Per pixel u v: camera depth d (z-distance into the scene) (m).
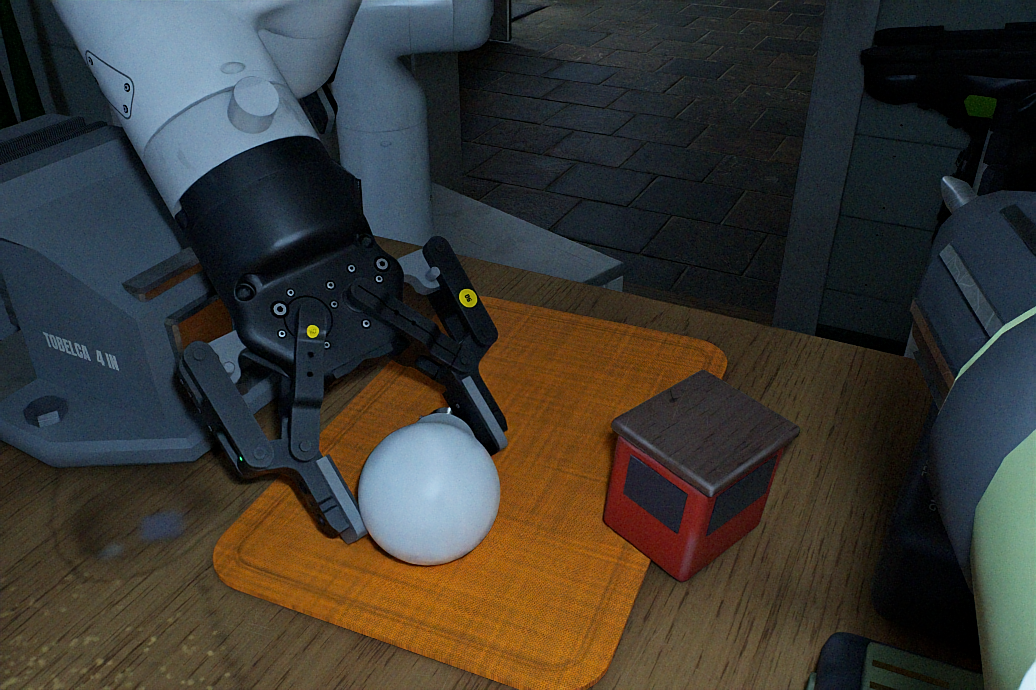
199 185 0.382
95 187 0.473
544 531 0.406
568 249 1.025
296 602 0.372
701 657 0.352
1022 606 0.092
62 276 0.436
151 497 0.432
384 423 0.475
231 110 0.377
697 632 0.362
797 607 0.373
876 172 1.916
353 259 0.416
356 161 0.925
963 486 0.115
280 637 0.361
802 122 3.663
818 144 1.926
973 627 0.337
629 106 3.859
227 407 0.369
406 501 0.354
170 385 0.452
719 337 0.552
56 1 0.402
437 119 2.308
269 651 0.356
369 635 0.360
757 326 0.563
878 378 0.514
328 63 0.494
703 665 0.349
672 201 2.994
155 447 0.444
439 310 0.448
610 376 0.511
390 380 0.509
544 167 3.259
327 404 0.496
